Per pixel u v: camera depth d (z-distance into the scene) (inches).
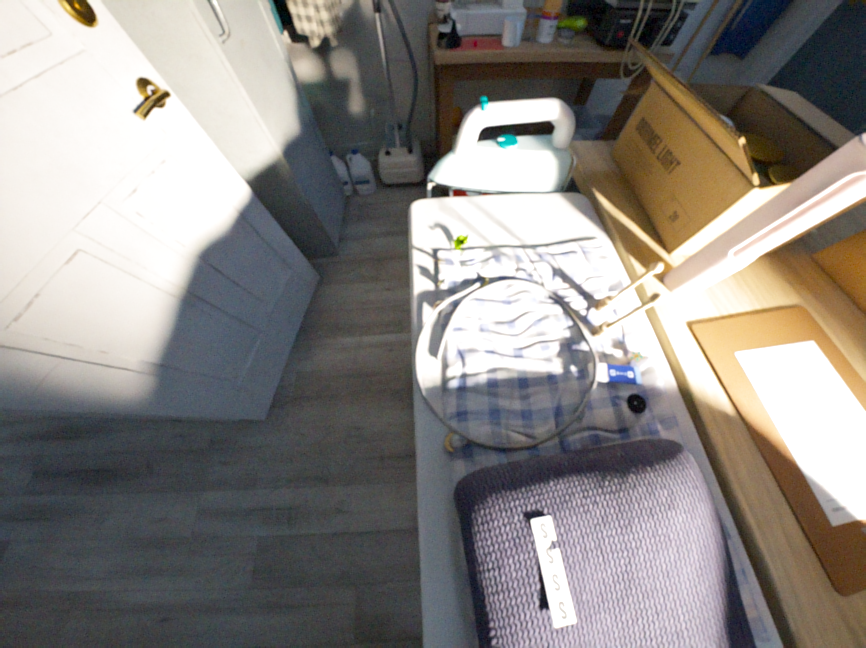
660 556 7.26
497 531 7.78
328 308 53.90
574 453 9.44
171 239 26.01
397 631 31.79
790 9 48.36
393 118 56.44
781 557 8.65
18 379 16.35
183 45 24.18
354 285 56.33
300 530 36.95
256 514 37.83
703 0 48.28
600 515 7.81
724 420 10.91
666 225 15.16
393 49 54.22
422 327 13.26
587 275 14.49
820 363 11.81
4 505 37.76
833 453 10.01
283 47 37.43
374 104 64.18
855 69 42.55
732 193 11.32
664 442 9.32
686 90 10.27
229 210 32.57
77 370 19.46
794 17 47.63
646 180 16.40
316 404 45.30
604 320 13.22
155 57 24.69
